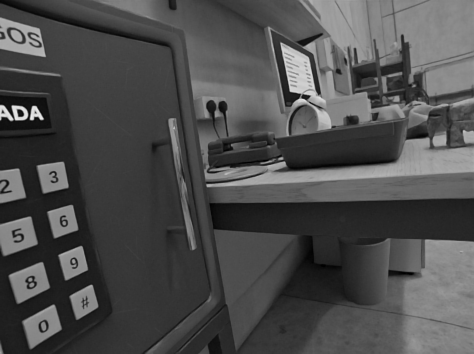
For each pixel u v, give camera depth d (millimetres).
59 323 195
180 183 286
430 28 8265
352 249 1120
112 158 259
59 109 206
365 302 1138
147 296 285
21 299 176
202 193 372
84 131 234
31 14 199
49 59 208
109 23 254
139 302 275
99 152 247
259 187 345
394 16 8773
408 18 8566
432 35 8270
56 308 196
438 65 8289
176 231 305
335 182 285
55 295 196
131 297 267
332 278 1432
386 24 8998
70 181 213
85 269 216
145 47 297
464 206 234
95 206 241
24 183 183
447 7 7927
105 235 248
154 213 302
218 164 683
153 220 300
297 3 1099
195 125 366
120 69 268
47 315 188
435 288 1134
